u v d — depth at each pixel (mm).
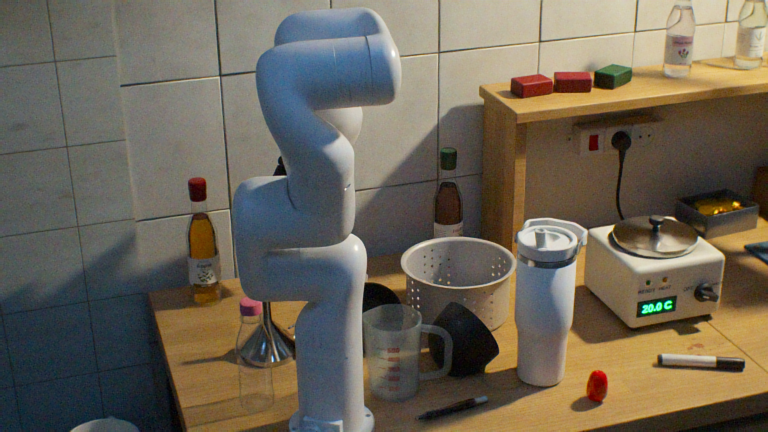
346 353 1536
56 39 1823
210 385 1742
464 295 1826
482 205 2170
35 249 1951
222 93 1951
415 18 2007
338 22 1412
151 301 1996
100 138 1910
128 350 2083
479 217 2213
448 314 1734
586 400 1688
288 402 1696
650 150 2229
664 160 2249
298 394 1594
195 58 1911
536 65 2120
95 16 1828
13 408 2056
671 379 1738
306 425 1578
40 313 2000
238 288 2036
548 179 2180
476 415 1657
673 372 1756
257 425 1642
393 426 1634
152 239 2016
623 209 2264
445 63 2060
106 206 1961
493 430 1621
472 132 2134
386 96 1330
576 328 1886
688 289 1863
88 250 1982
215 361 1807
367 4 1969
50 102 1860
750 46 2107
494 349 1732
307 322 1524
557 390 1714
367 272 2087
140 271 2029
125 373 2100
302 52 1310
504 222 2074
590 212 2242
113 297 2032
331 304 1497
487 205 2144
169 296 2012
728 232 2210
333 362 1533
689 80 2080
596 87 2050
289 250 1482
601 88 2044
